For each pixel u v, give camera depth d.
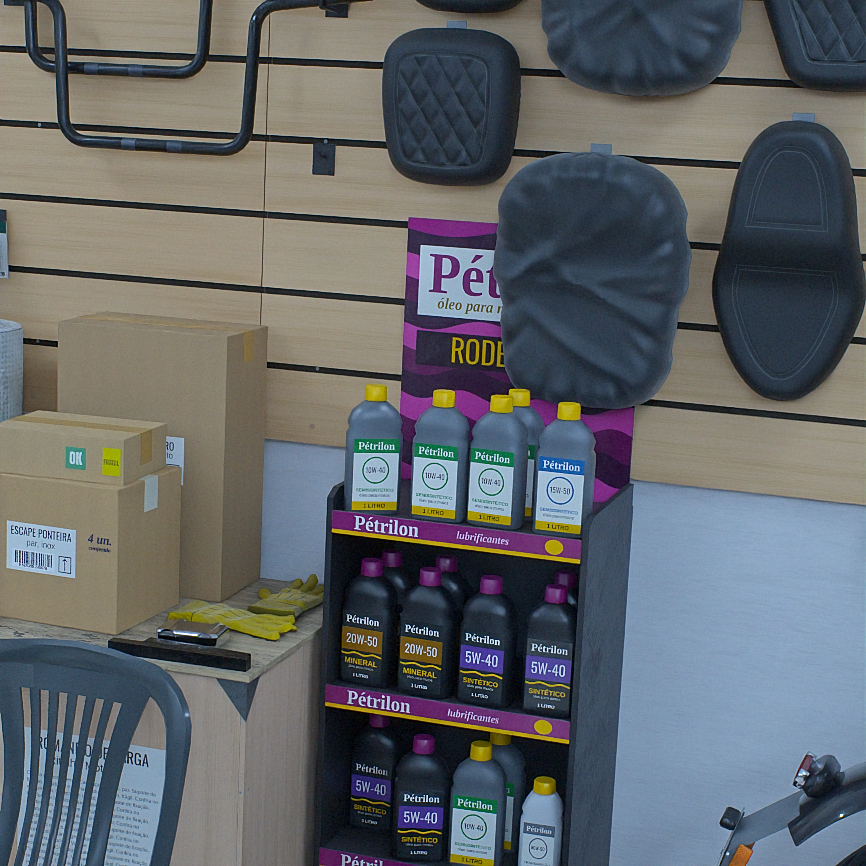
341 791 3.597
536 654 3.339
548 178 3.349
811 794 2.966
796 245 3.290
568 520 3.290
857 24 3.243
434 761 3.456
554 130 3.524
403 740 3.613
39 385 3.966
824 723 3.565
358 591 3.450
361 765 3.600
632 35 3.315
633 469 3.580
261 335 3.683
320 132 3.674
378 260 3.678
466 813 3.445
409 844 3.475
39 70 3.848
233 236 3.769
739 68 3.397
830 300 3.327
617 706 3.639
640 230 3.325
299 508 3.845
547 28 3.380
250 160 3.731
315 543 3.846
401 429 3.706
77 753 3.063
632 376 3.399
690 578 3.604
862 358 3.410
